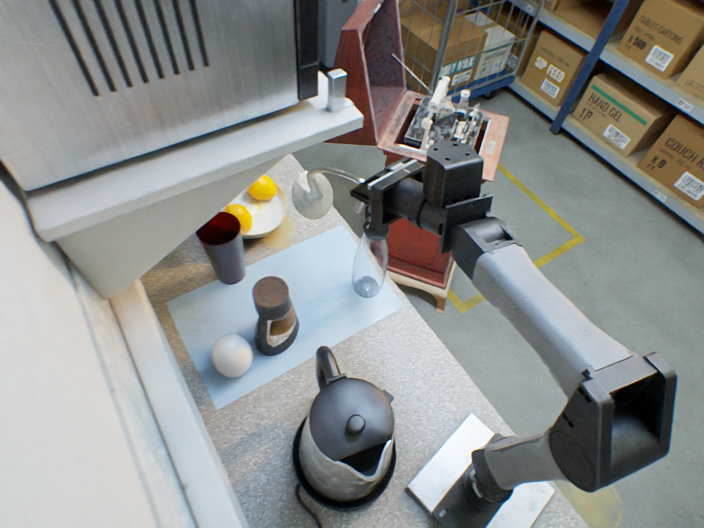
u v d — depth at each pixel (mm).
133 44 412
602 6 2566
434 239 1744
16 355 285
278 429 797
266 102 541
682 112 2193
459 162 530
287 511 724
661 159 2335
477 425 804
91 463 321
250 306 933
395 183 630
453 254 573
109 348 523
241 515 574
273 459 768
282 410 816
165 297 935
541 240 2274
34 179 455
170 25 418
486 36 2441
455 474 755
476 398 850
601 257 2233
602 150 2549
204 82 479
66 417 316
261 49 487
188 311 919
